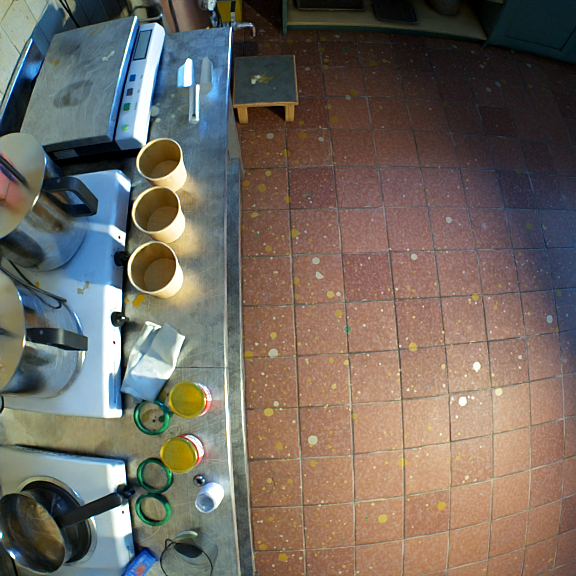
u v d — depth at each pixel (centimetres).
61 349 64.5
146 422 77.1
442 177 185.1
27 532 61.4
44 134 82.4
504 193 183.9
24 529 61.5
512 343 165.9
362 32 208.4
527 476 150.6
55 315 65.1
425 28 198.7
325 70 200.0
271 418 158.4
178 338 77.5
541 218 181.1
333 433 157.1
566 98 202.6
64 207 67.5
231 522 72.3
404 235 177.6
